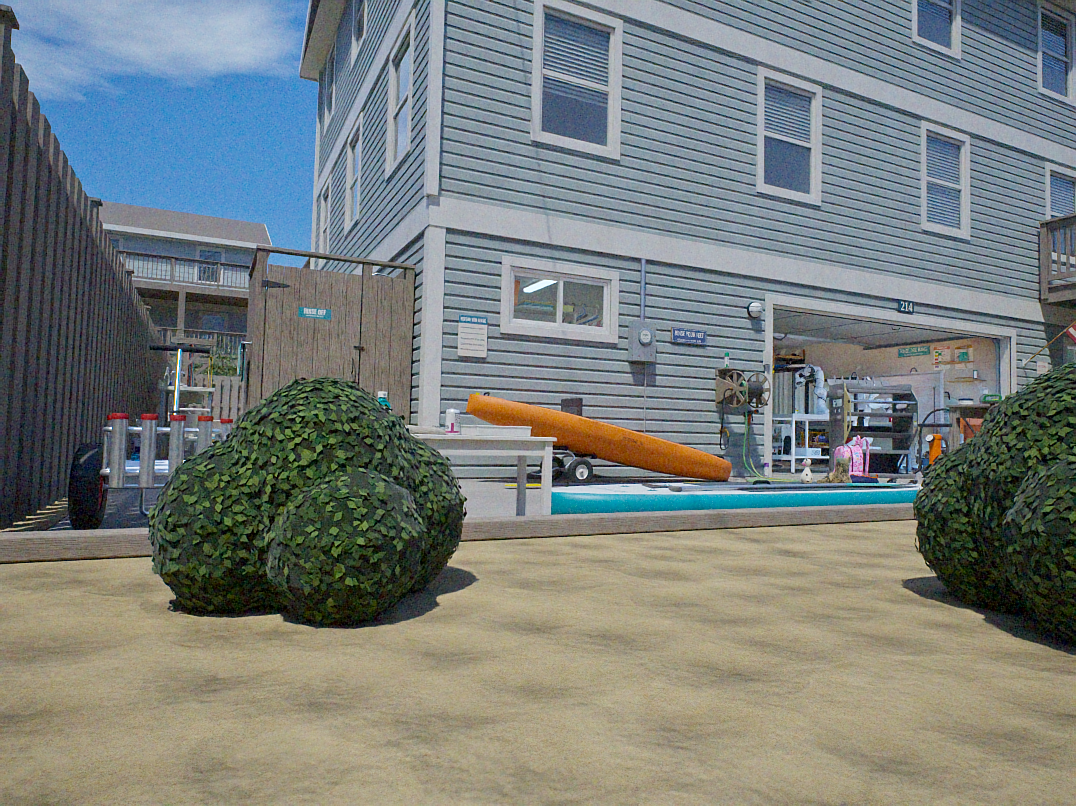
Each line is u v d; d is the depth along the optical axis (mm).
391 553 1647
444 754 1012
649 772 974
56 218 3363
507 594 2016
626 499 3810
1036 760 1042
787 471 10002
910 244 9709
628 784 939
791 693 1290
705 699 1250
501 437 3203
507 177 7037
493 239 6937
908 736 1115
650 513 3392
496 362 6917
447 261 6713
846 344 13633
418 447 2024
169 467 2756
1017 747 1085
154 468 2744
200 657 1405
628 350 7569
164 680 1275
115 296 5542
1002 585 1897
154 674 1304
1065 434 1714
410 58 7584
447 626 1672
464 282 6794
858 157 9309
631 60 7746
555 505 3841
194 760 975
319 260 13399
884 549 3034
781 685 1330
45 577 2082
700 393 8000
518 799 894
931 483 2099
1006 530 1742
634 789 926
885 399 12191
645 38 7853
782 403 9531
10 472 2744
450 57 6803
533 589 2089
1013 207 10818
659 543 3040
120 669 1325
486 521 2992
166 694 1209
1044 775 995
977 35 10566
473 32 6931
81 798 869
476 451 3168
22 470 2925
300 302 6523
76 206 3774
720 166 8266
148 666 1346
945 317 10011
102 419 5124
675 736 1093
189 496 1677
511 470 6928
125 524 3190
